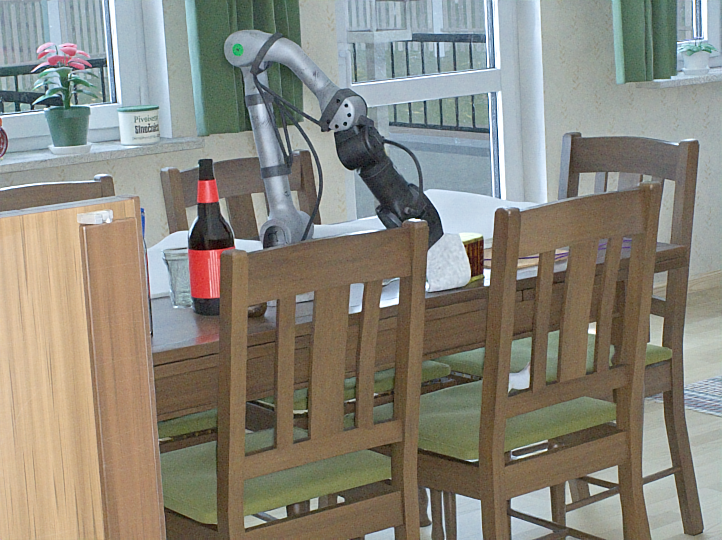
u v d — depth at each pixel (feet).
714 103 23.196
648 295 11.562
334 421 10.333
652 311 13.771
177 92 18.472
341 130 10.824
